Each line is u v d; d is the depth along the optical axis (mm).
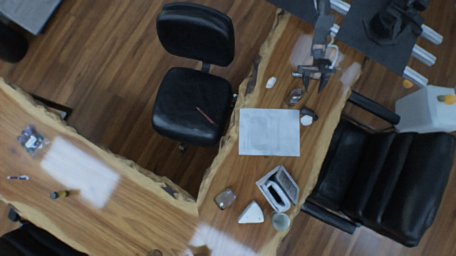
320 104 1167
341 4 1203
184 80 1507
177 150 1905
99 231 1094
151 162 1894
